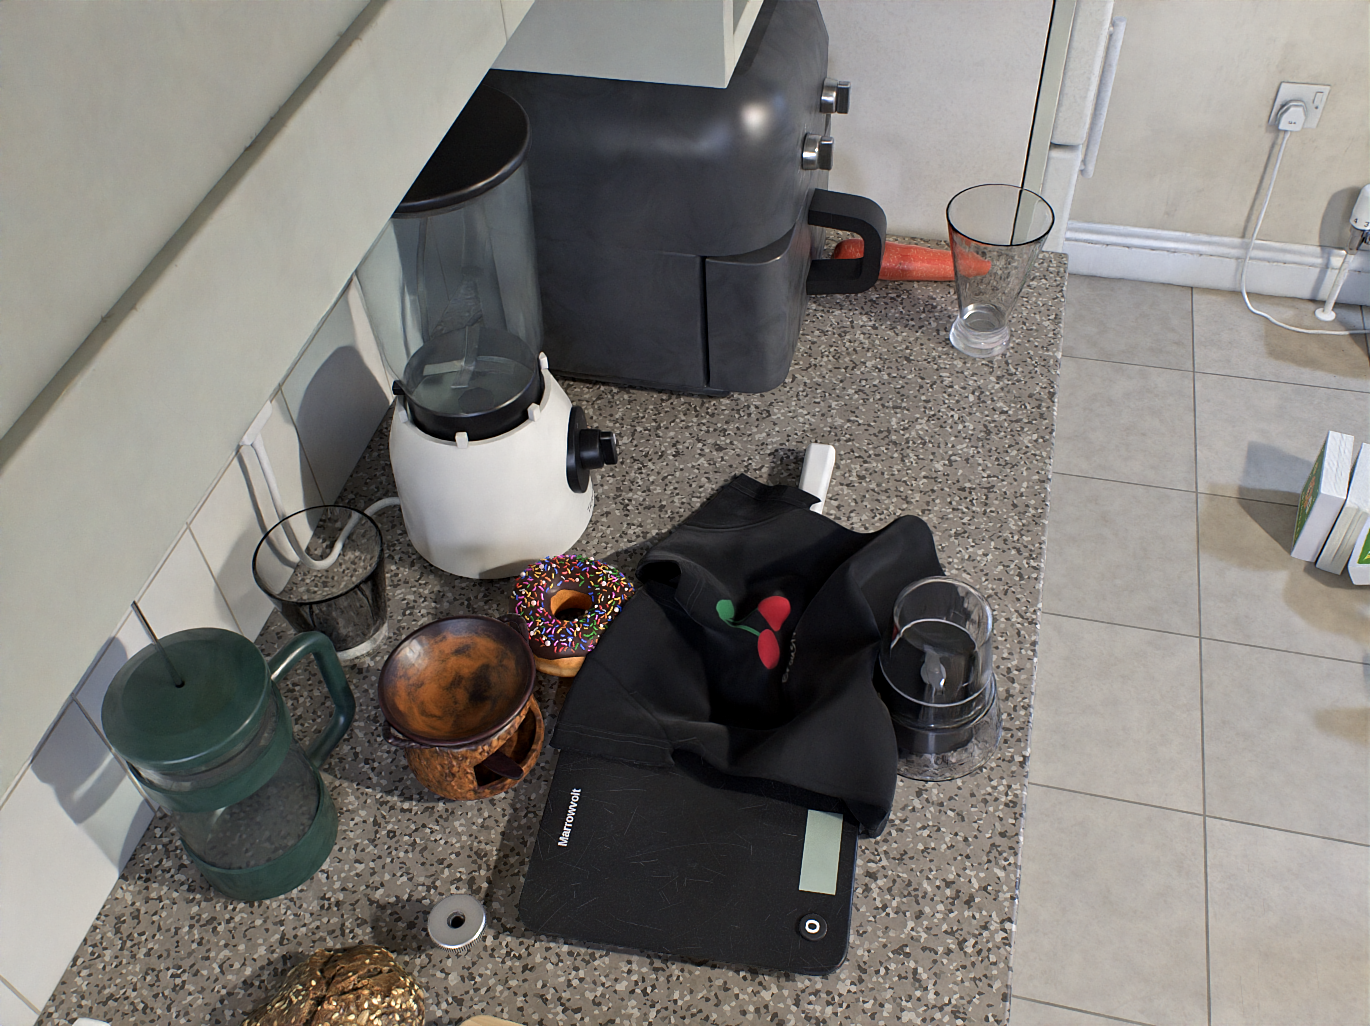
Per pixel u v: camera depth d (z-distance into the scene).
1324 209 2.510
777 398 1.202
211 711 0.763
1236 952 1.739
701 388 1.182
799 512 1.067
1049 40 1.176
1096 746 1.963
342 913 0.877
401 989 0.811
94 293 0.327
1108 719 1.994
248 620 1.023
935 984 0.825
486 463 0.978
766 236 1.064
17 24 0.288
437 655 0.921
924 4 1.177
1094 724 1.989
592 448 1.037
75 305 0.320
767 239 1.067
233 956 0.860
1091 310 2.652
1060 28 1.165
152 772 0.780
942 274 1.289
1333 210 2.507
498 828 0.915
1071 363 2.546
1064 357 2.559
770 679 0.968
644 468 1.148
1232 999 1.697
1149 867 1.827
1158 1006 1.696
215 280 0.366
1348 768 1.917
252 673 0.784
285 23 0.394
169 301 0.346
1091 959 1.742
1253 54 2.326
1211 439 2.388
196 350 0.362
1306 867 1.816
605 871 0.869
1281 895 1.790
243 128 0.380
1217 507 2.275
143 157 0.337
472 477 0.982
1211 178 2.520
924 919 0.855
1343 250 2.557
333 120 0.417
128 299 0.336
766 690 0.956
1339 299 2.626
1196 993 1.705
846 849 0.872
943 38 1.197
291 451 1.050
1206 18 2.299
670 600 1.003
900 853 0.887
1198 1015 1.686
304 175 0.404
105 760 0.867
